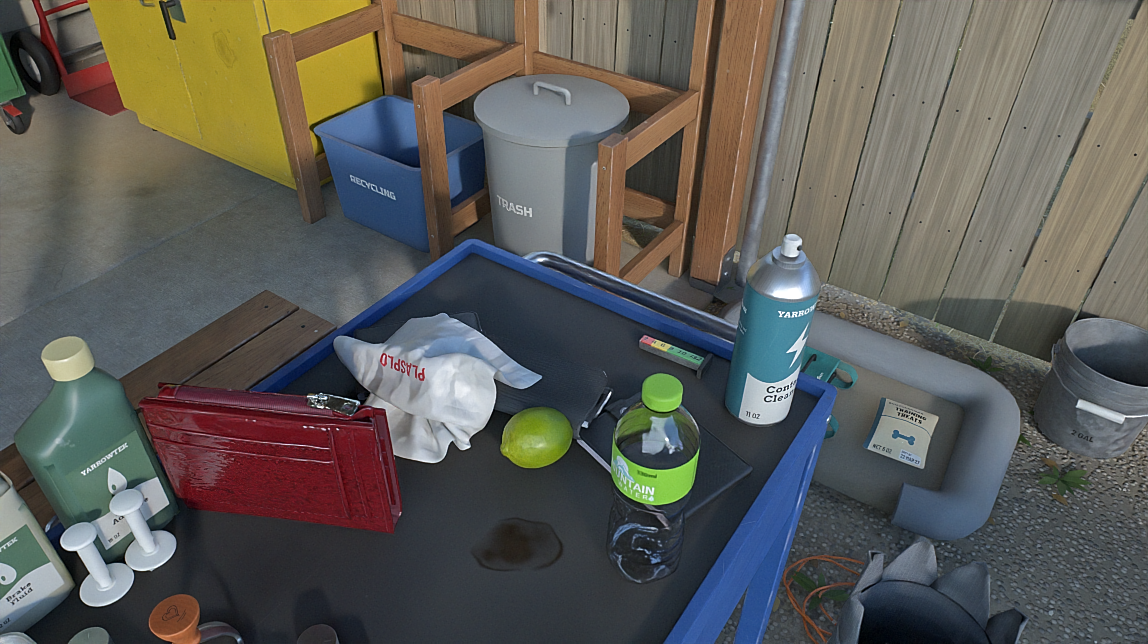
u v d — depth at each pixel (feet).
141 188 9.040
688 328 3.075
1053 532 5.653
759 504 2.442
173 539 2.304
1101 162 5.869
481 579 2.276
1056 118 5.884
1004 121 6.095
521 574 2.290
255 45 7.748
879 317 7.470
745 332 2.548
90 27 11.736
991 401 6.079
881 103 6.534
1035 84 5.847
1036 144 6.047
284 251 8.137
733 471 2.536
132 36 8.891
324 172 8.422
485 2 8.044
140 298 7.518
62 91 10.968
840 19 6.379
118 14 8.821
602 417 2.689
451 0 8.467
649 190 8.323
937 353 7.098
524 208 6.853
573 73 7.463
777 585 3.511
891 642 4.561
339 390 2.848
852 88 6.605
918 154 6.578
